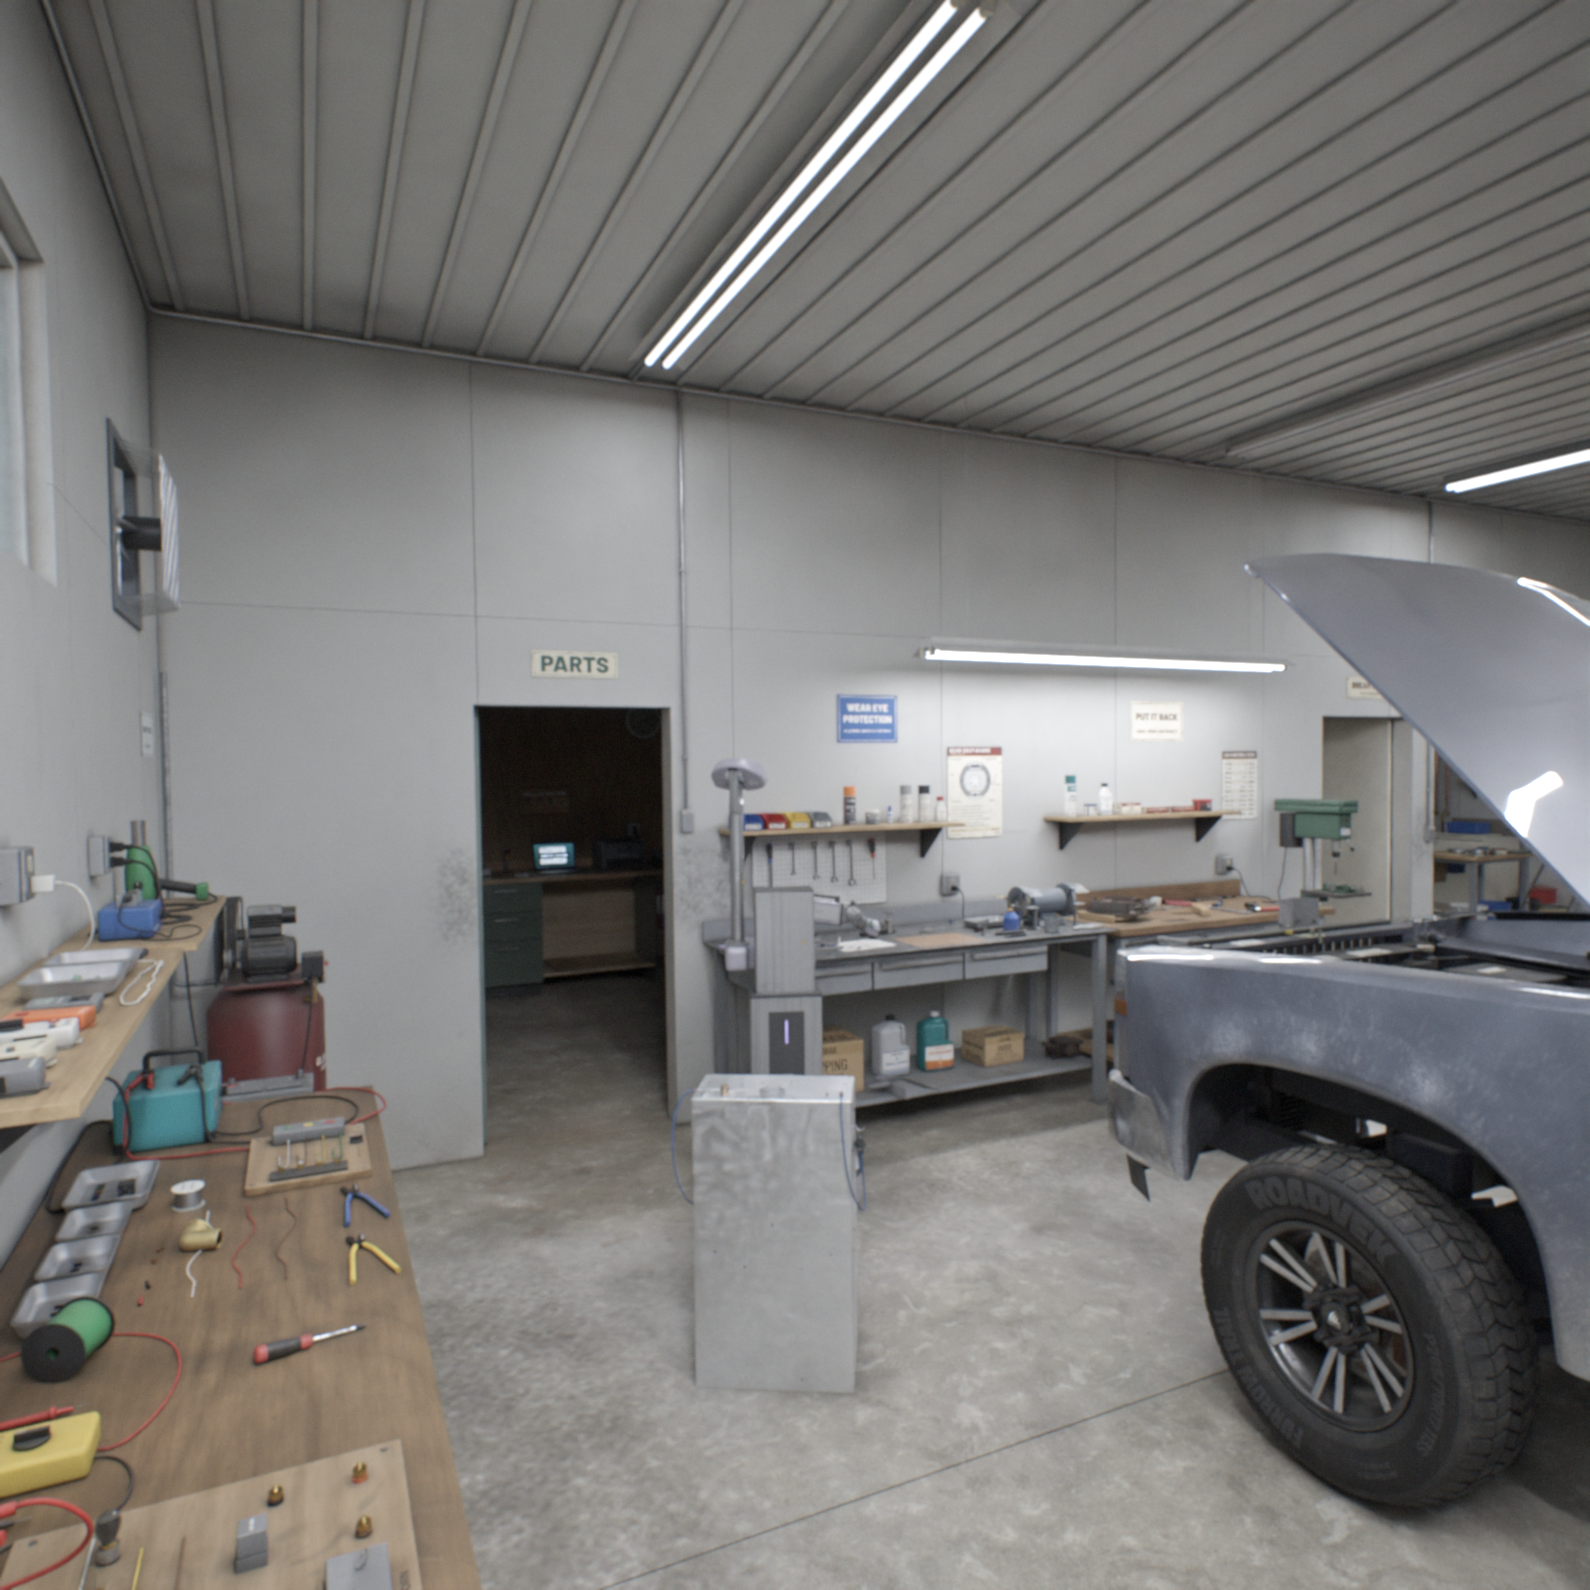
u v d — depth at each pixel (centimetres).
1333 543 703.6
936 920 574.9
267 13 255.7
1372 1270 244.1
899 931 543.6
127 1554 114.5
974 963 509.8
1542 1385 297.1
